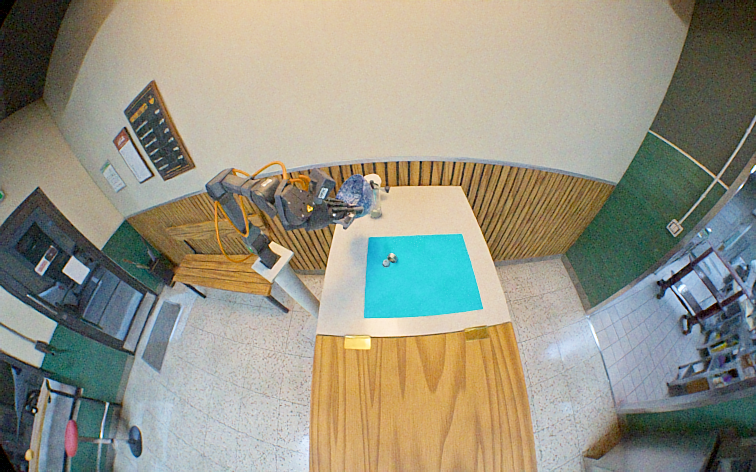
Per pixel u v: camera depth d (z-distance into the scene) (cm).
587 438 52.1
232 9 24.3
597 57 35.9
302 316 145.2
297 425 83.6
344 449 29.1
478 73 57.7
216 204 38.3
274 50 44.2
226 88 49.7
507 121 73.5
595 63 38.7
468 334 51.5
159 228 108.8
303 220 34.6
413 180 100.8
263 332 131.2
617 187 93.2
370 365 46.4
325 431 32.2
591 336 111.3
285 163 87.1
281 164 34.6
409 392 41.1
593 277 124.7
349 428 33.5
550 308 139.5
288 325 138.4
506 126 75.6
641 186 69.2
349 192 63.0
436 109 72.0
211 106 53.3
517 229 135.4
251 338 125.6
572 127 68.9
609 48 29.5
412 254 72.3
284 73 53.0
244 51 40.3
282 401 94.5
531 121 71.5
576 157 82.8
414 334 52.7
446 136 82.1
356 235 79.4
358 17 40.3
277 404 92.0
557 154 83.6
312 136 78.3
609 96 48.3
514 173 96.0
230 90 51.2
